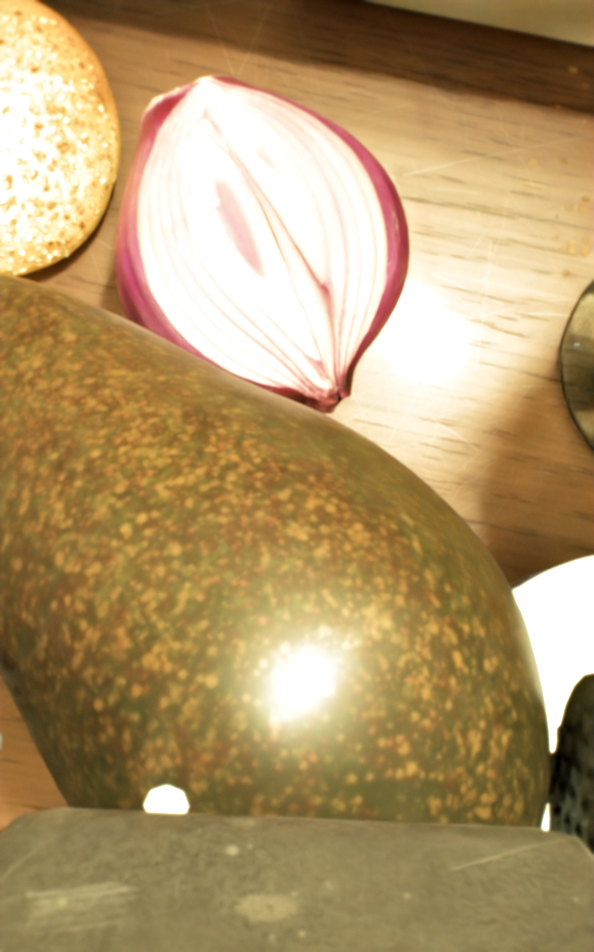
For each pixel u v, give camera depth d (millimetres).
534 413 282
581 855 51
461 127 283
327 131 223
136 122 280
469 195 282
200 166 233
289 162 230
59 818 51
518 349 282
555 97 284
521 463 281
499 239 282
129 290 227
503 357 282
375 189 221
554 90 284
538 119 284
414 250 282
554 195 283
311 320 240
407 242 235
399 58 283
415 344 281
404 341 281
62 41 254
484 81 283
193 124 234
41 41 250
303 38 282
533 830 52
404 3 273
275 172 234
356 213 226
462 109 283
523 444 281
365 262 228
